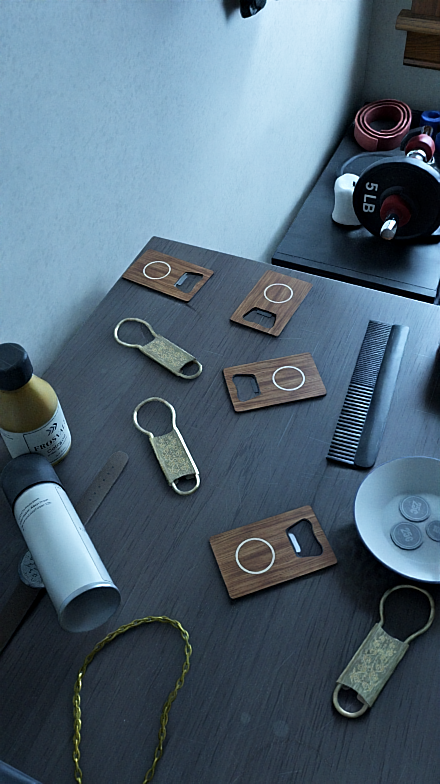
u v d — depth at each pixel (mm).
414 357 652
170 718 455
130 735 450
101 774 435
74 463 591
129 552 535
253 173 1139
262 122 1109
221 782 430
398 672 468
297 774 431
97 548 539
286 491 564
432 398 620
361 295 711
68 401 636
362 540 505
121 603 509
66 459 595
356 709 454
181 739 447
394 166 1167
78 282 732
